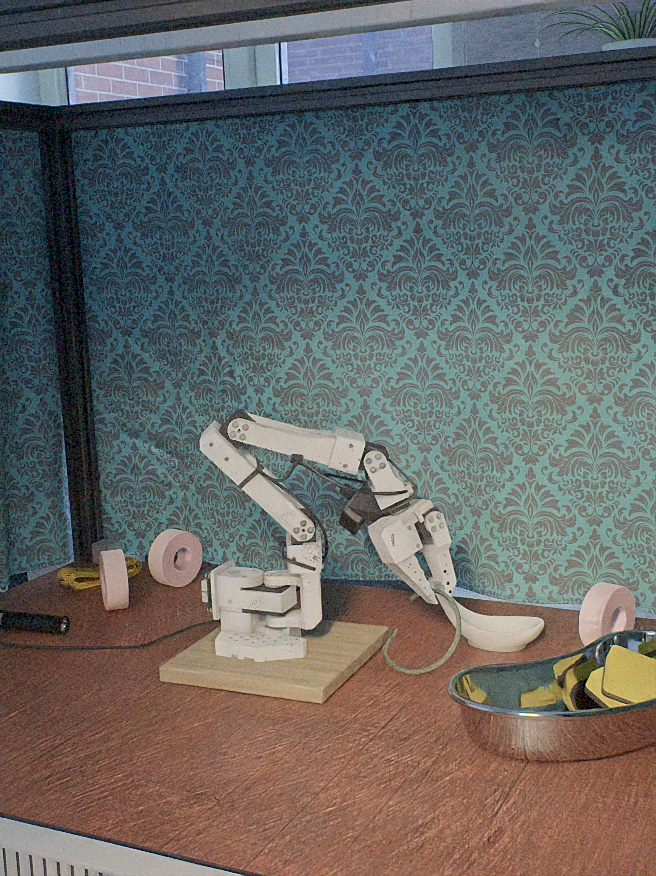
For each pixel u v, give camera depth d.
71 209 1.485
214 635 1.218
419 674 1.132
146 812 0.888
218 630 1.232
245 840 0.842
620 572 1.293
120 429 1.558
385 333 1.368
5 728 1.049
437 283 1.334
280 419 1.427
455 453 1.362
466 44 2.332
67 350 1.515
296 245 1.382
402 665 1.157
